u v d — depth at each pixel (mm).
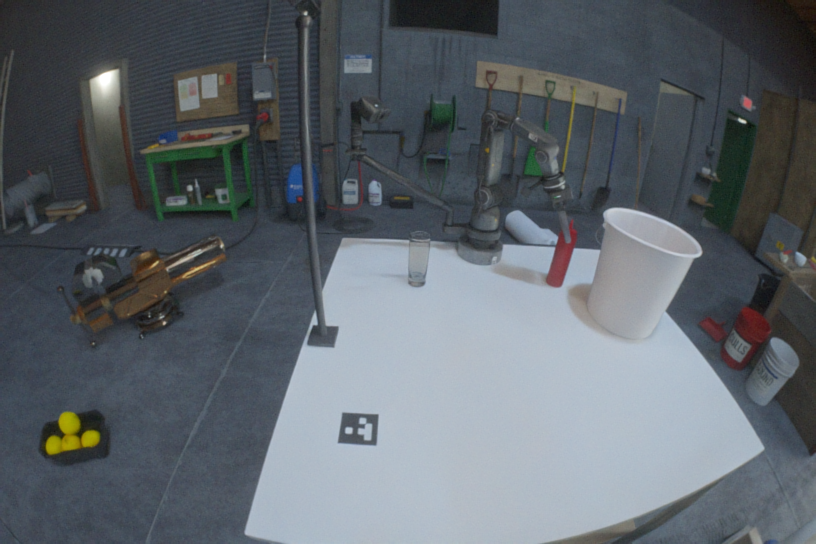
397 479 417
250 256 2610
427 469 433
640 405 504
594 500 354
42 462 714
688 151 3487
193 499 888
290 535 323
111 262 1454
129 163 3341
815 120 1601
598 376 586
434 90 3274
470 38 2966
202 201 3379
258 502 360
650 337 682
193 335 1721
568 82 3103
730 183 3744
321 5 2648
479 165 907
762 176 3005
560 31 2827
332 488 397
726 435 381
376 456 451
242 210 3576
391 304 807
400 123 3467
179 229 3084
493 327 737
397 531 343
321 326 662
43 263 2284
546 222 3551
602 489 368
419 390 574
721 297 2183
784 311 1131
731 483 754
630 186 3679
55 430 848
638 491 348
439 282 902
